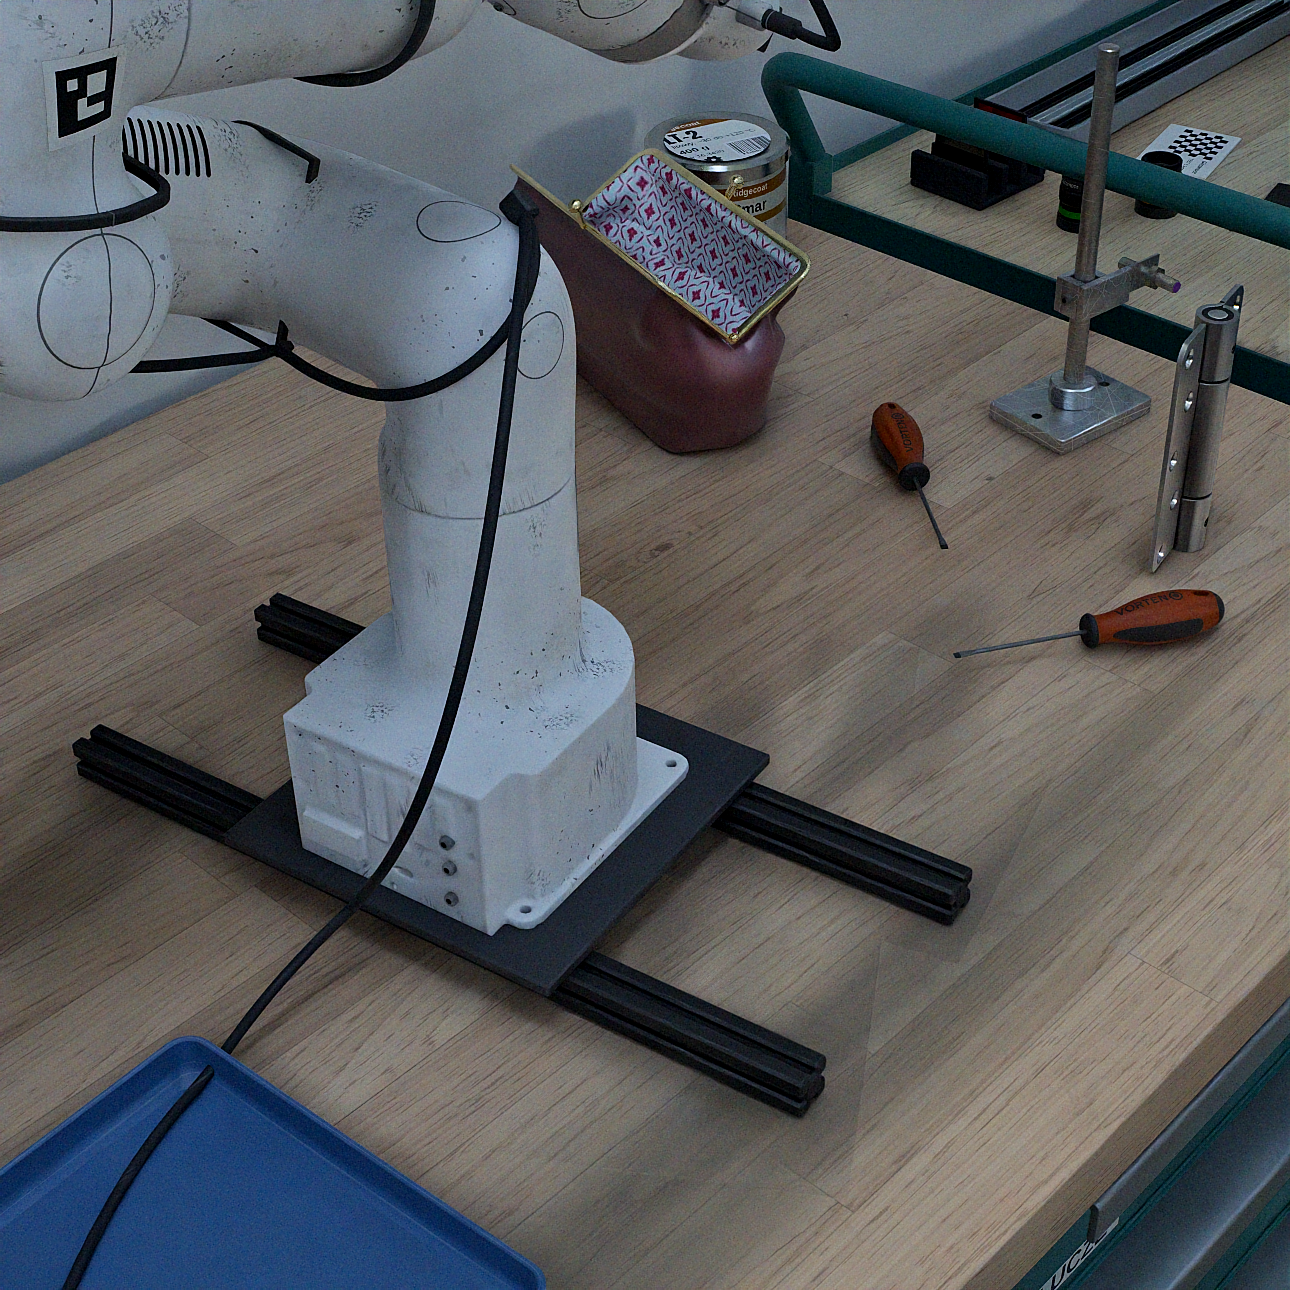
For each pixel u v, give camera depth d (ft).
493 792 2.824
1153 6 6.361
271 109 4.302
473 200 4.832
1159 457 4.098
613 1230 2.648
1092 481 4.032
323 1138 2.717
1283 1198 4.078
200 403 4.332
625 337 4.033
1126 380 4.340
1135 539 3.871
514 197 2.661
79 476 4.113
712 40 2.766
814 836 3.133
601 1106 2.813
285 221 2.741
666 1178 2.712
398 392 2.646
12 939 3.085
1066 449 4.107
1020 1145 2.745
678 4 2.628
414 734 2.915
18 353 2.109
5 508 4.026
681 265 4.452
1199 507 3.776
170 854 3.228
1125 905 3.101
